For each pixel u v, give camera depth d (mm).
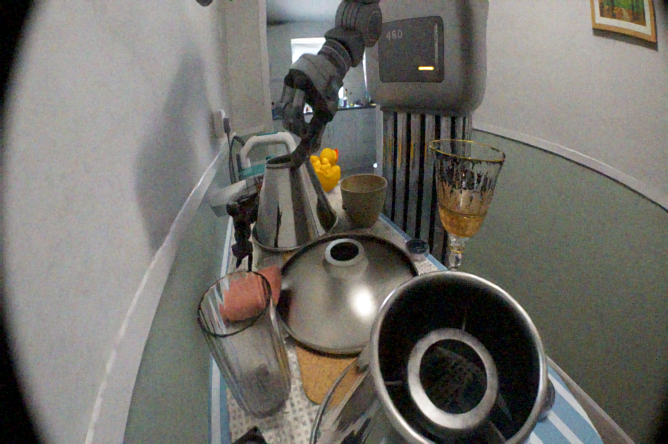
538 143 831
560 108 685
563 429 110
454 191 206
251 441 144
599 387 499
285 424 171
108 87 126
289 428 168
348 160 4210
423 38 464
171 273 260
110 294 118
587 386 571
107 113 129
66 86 65
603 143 509
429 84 496
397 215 699
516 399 126
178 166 345
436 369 208
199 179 485
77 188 87
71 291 70
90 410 56
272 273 292
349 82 4297
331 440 122
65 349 51
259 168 1629
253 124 1522
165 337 202
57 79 53
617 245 481
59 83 56
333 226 456
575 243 699
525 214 970
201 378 273
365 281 285
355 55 356
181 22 348
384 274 300
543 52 692
